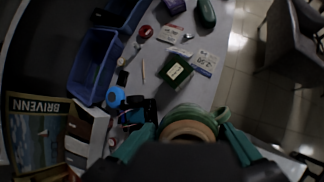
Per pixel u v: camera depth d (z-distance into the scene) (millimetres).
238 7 1333
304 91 968
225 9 453
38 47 241
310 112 888
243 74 1181
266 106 1068
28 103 170
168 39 460
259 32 1223
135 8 414
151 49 473
